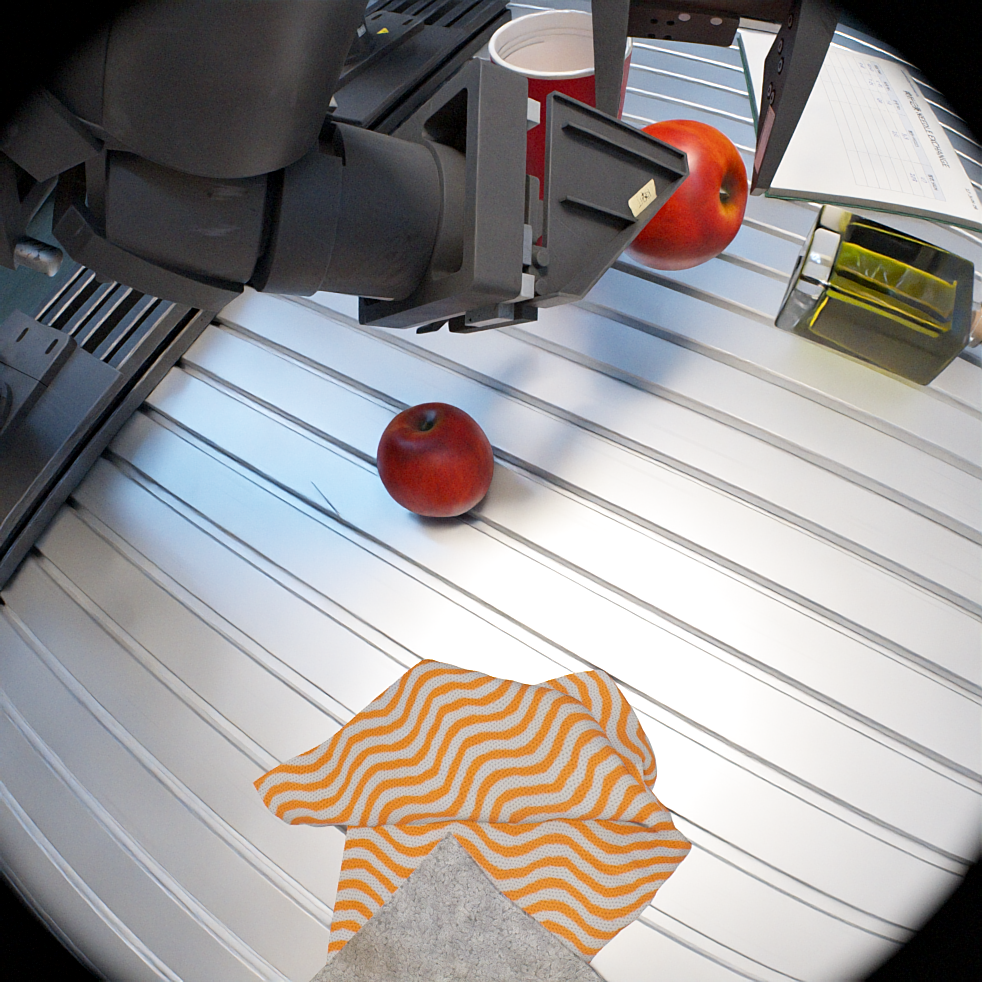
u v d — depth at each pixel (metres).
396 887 0.275
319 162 0.146
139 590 0.363
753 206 0.433
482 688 0.295
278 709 0.321
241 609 0.349
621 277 0.417
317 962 0.264
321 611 0.343
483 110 0.149
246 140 0.110
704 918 0.253
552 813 0.252
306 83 0.105
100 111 0.100
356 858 0.283
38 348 0.394
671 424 0.363
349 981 0.255
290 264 0.158
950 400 0.350
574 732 0.269
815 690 0.290
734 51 0.531
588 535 0.340
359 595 0.343
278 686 0.327
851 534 0.320
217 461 0.396
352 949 0.262
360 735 0.304
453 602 0.334
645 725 0.295
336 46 0.101
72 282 0.448
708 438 0.356
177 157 0.109
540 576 0.334
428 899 0.265
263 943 0.270
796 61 0.191
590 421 0.372
